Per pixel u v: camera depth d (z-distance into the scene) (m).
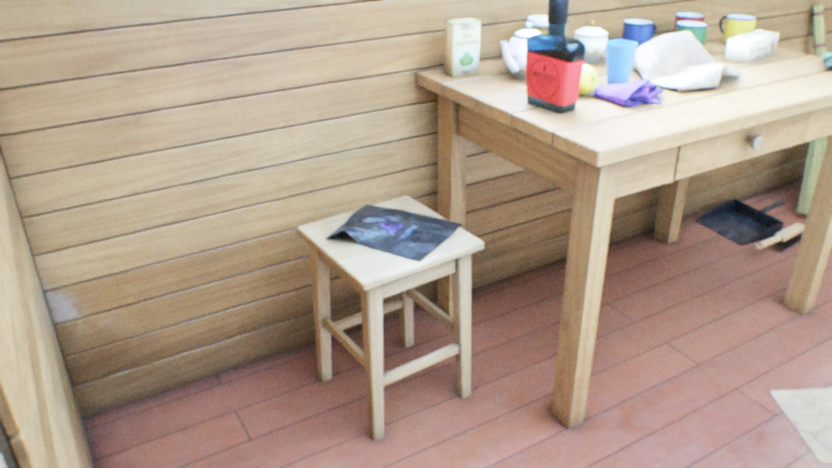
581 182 1.431
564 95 1.470
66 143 1.455
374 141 1.845
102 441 1.656
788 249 2.485
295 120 1.704
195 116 1.573
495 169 2.103
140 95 1.493
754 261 2.410
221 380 1.858
